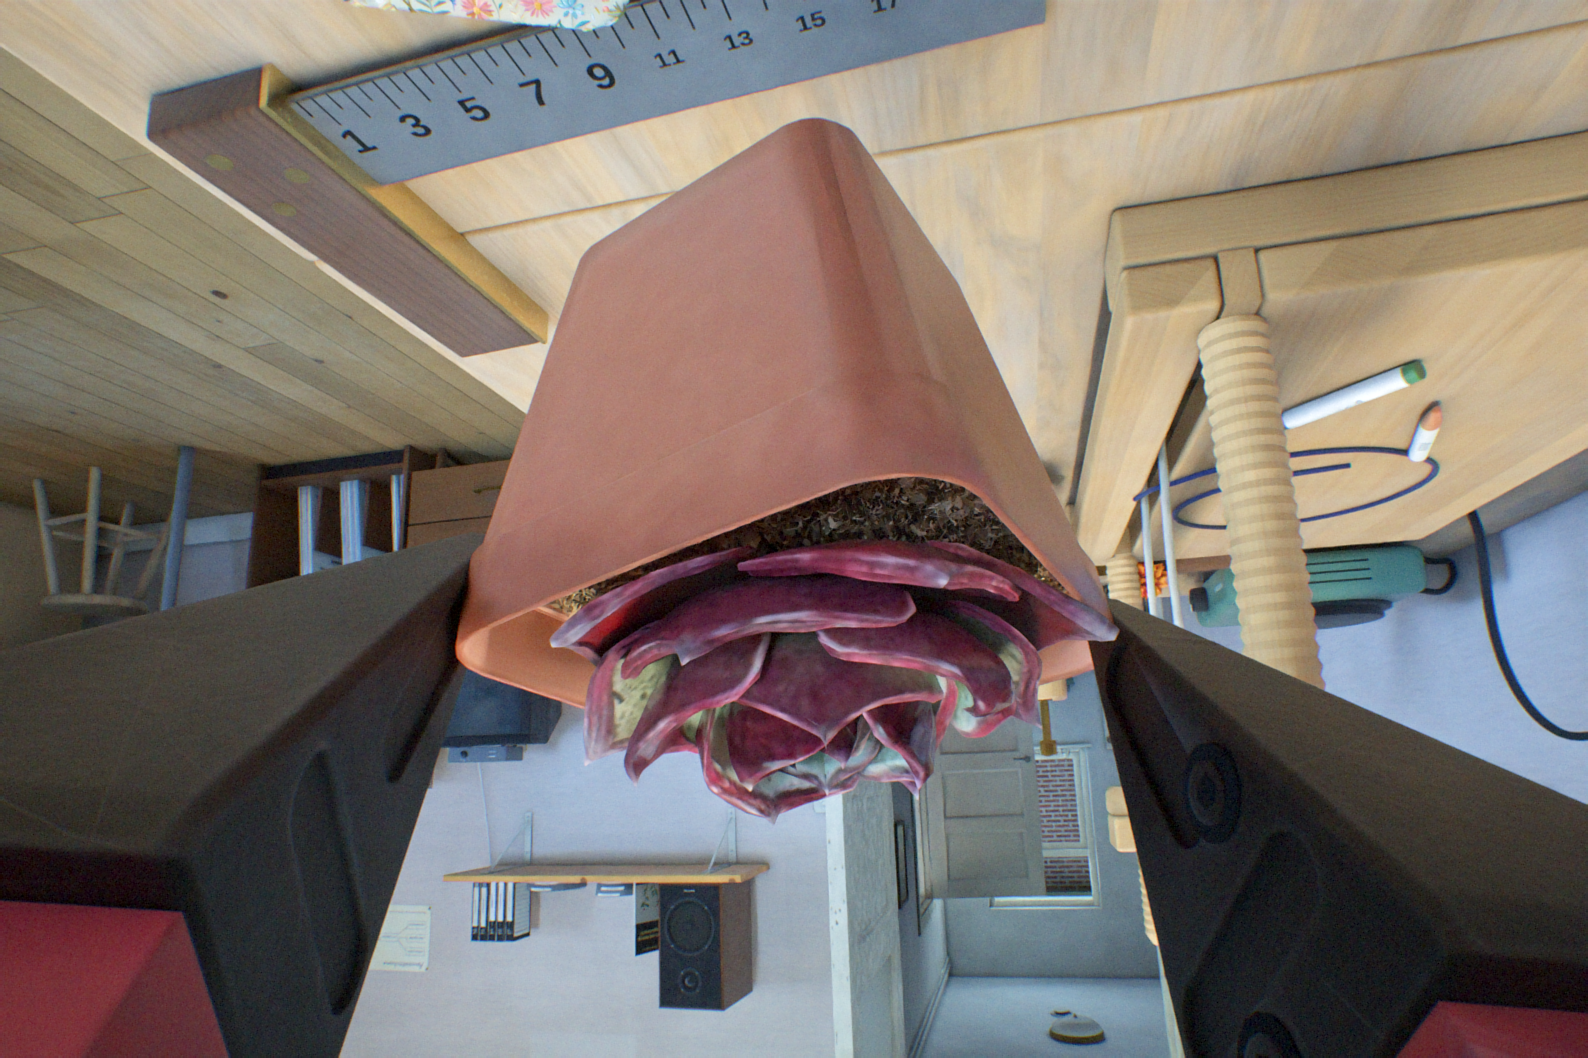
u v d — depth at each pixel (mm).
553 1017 2876
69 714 54
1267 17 245
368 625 73
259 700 58
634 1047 2797
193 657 63
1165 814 84
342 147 270
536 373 447
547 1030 2872
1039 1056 5337
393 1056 2972
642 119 267
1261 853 69
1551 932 52
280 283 1952
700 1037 2757
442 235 318
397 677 73
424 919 3049
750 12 232
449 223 323
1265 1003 66
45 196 1643
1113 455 462
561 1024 2865
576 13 221
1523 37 258
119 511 3514
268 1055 57
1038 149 295
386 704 71
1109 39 250
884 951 2396
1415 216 302
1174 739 85
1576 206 291
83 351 2224
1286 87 272
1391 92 275
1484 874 56
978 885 6640
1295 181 315
